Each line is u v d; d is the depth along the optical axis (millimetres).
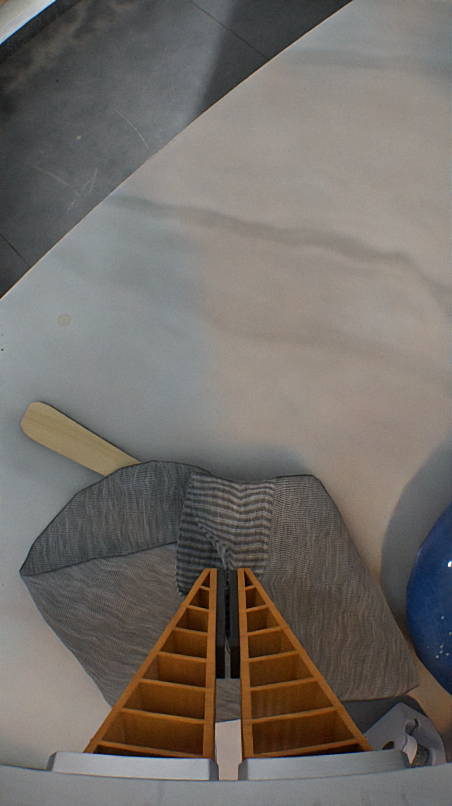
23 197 1140
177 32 1163
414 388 203
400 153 208
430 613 179
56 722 195
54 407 202
